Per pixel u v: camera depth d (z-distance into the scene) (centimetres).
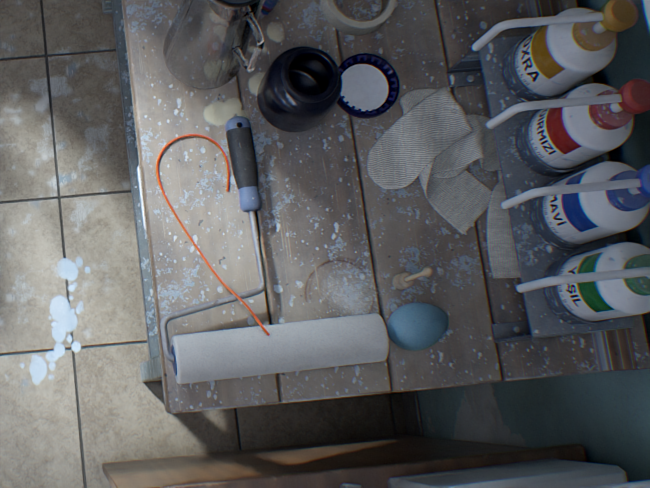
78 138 224.9
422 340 122.7
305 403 212.2
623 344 120.7
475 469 134.5
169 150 133.5
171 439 210.7
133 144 201.8
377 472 137.0
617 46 123.5
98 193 222.4
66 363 214.2
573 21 103.1
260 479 136.9
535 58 114.1
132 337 215.4
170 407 126.4
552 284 97.7
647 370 122.8
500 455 137.4
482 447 160.2
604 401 133.3
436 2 138.2
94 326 215.9
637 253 104.2
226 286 127.5
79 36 230.1
